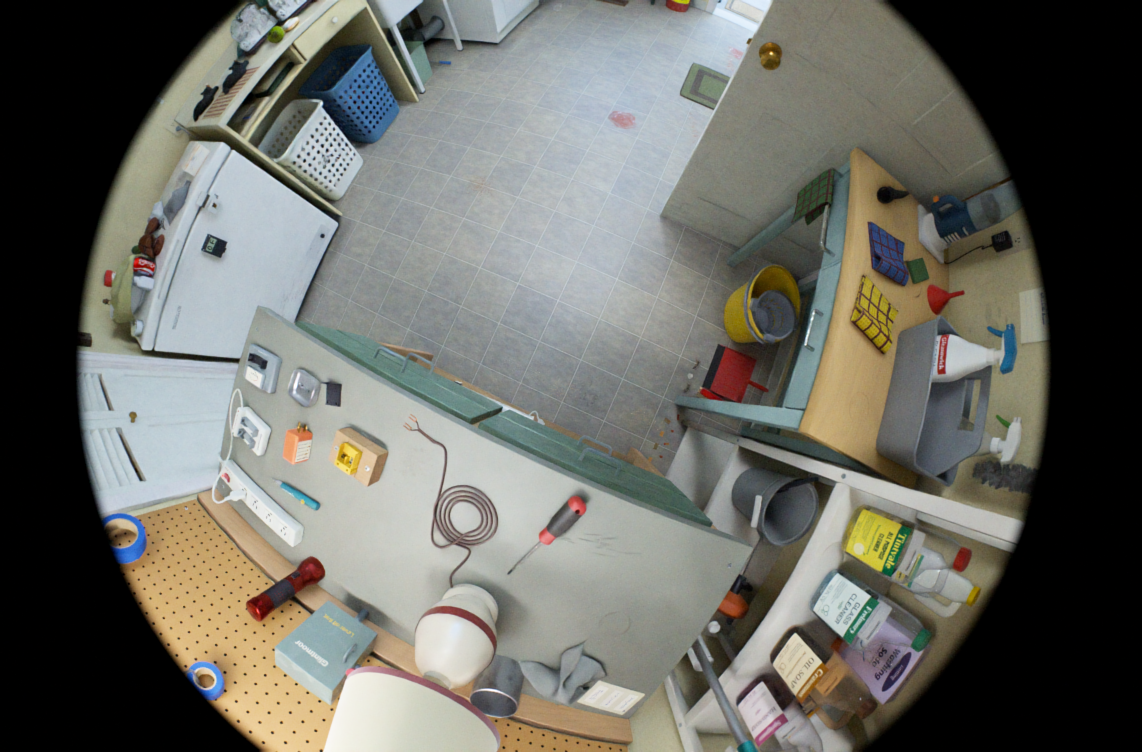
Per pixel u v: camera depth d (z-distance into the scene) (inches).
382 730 5.78
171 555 9.85
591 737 14.64
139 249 21.81
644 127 56.30
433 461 18.41
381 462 17.95
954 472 14.34
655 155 55.85
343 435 17.29
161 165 21.92
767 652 16.19
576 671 15.91
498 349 54.45
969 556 6.89
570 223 55.39
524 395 53.92
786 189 34.72
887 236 19.70
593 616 17.60
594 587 17.73
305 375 18.22
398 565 18.07
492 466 18.31
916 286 19.69
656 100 56.70
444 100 58.02
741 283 54.04
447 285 55.32
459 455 18.39
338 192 55.34
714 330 53.71
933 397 16.53
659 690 21.52
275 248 42.76
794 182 32.76
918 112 13.40
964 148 11.89
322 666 10.74
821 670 11.23
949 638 7.44
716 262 54.36
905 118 15.02
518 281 55.01
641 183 55.55
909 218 20.06
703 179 40.71
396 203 56.65
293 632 11.59
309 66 39.59
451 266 55.51
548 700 17.18
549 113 56.98
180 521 12.72
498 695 16.01
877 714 8.44
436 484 18.33
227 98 21.84
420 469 18.40
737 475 33.13
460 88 58.13
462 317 54.92
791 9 12.66
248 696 6.43
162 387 23.83
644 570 17.71
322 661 11.05
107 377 14.76
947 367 14.16
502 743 12.17
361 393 18.75
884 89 14.19
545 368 54.07
